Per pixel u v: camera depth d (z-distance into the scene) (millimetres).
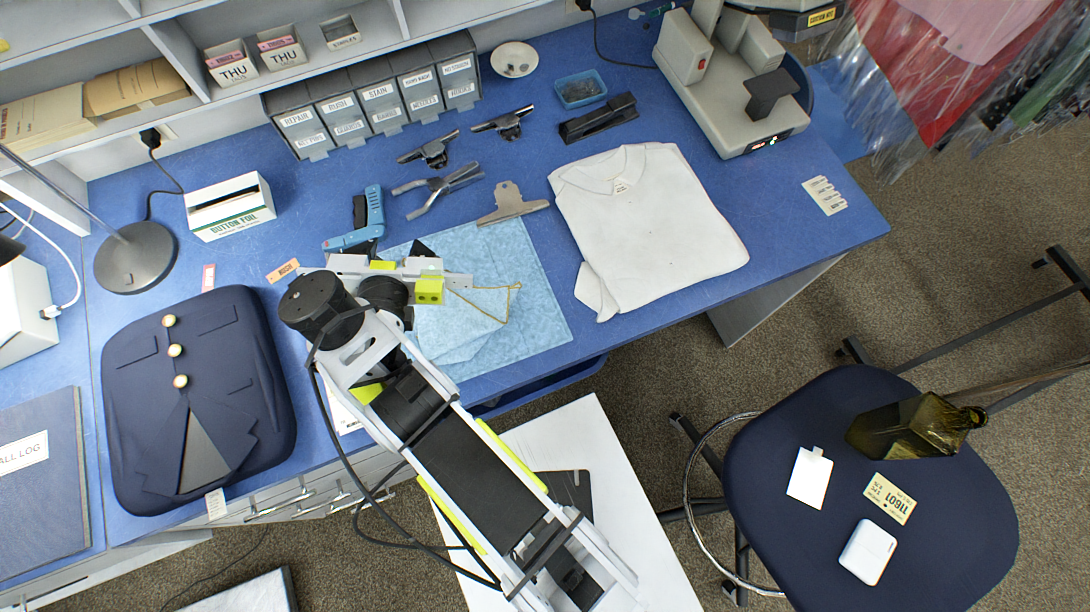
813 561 843
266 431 807
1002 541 850
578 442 853
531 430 862
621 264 921
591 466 838
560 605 411
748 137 996
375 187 999
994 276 1844
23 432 839
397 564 1536
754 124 1008
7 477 812
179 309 892
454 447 423
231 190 972
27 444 831
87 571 870
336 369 440
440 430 430
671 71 1071
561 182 1003
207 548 1564
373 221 969
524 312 912
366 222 980
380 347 438
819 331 1782
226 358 853
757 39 1020
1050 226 1916
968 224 1927
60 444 830
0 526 783
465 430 428
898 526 860
